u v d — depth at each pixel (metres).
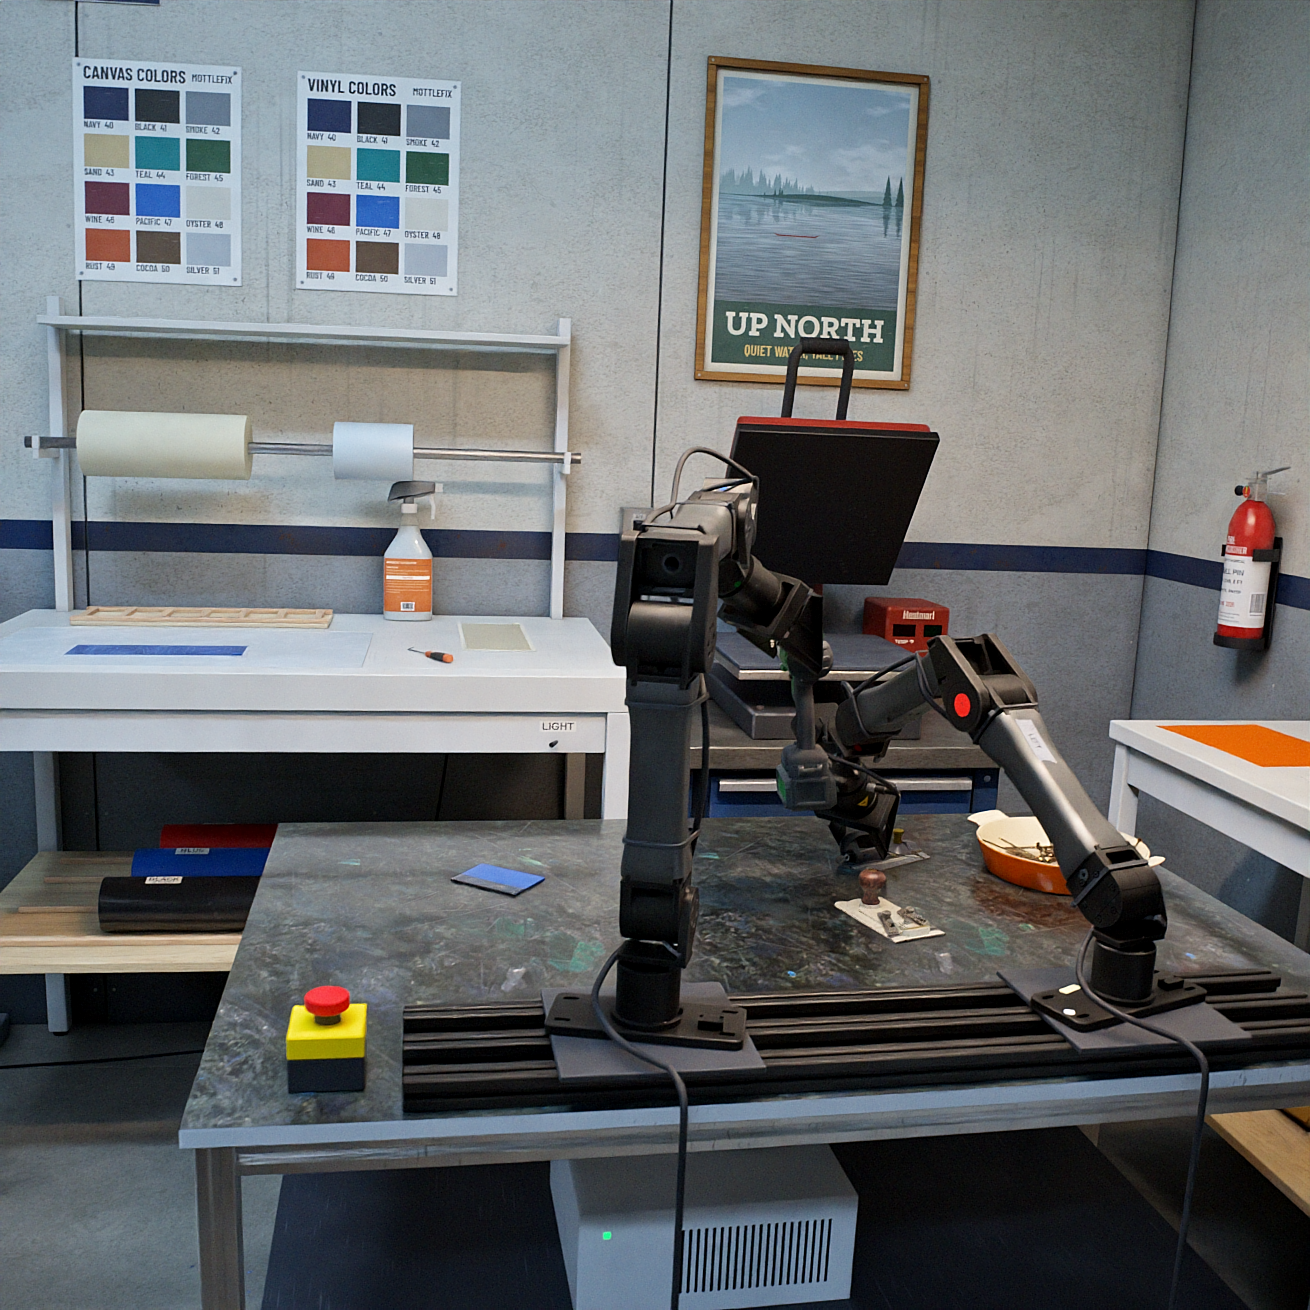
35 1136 2.350
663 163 2.664
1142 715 2.999
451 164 2.600
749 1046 1.205
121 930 2.241
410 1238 1.741
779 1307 1.629
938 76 2.716
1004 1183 1.927
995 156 2.765
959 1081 1.222
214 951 2.195
